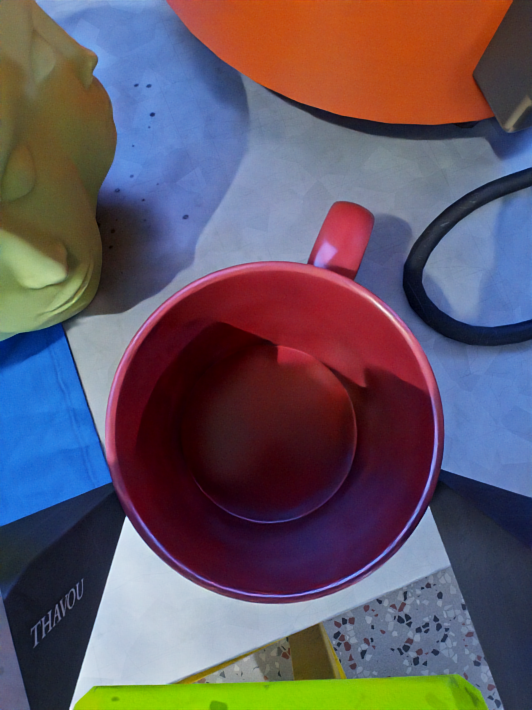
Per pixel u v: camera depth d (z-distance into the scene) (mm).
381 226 228
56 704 82
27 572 76
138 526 109
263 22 172
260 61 191
